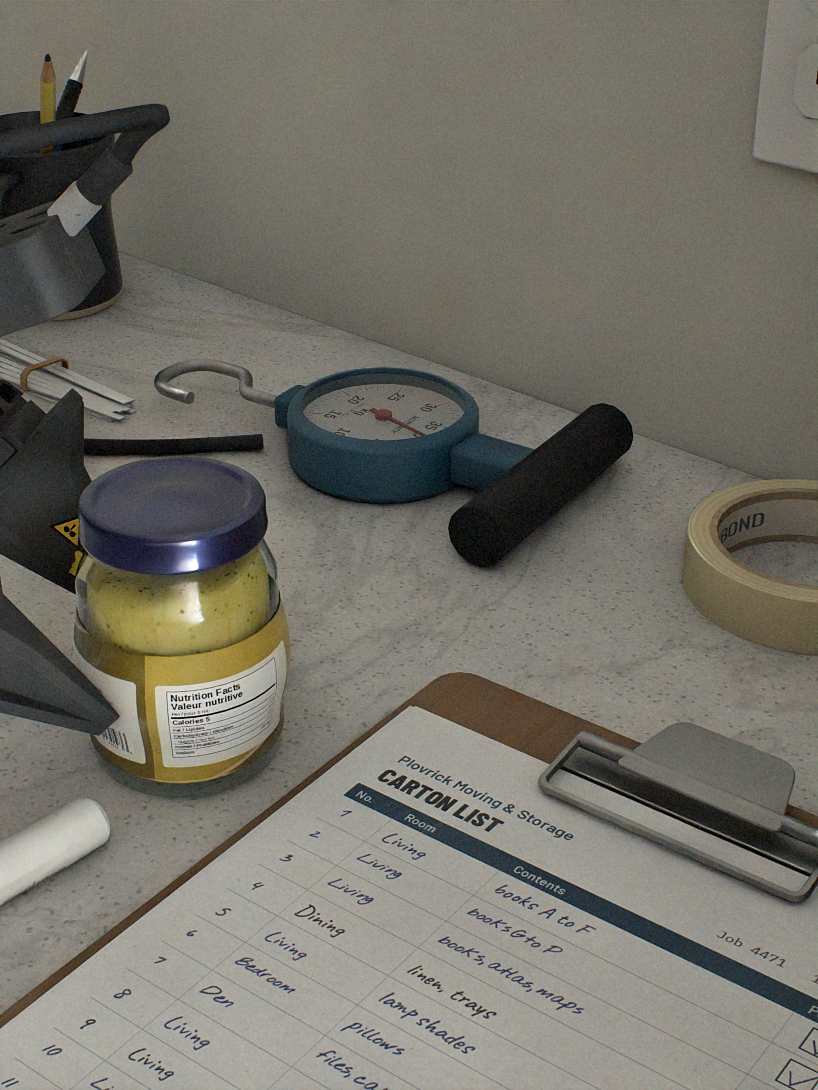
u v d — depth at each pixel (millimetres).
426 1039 472
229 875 530
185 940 505
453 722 601
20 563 613
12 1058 465
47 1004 482
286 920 513
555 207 794
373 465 734
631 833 549
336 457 737
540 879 530
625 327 794
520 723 603
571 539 722
